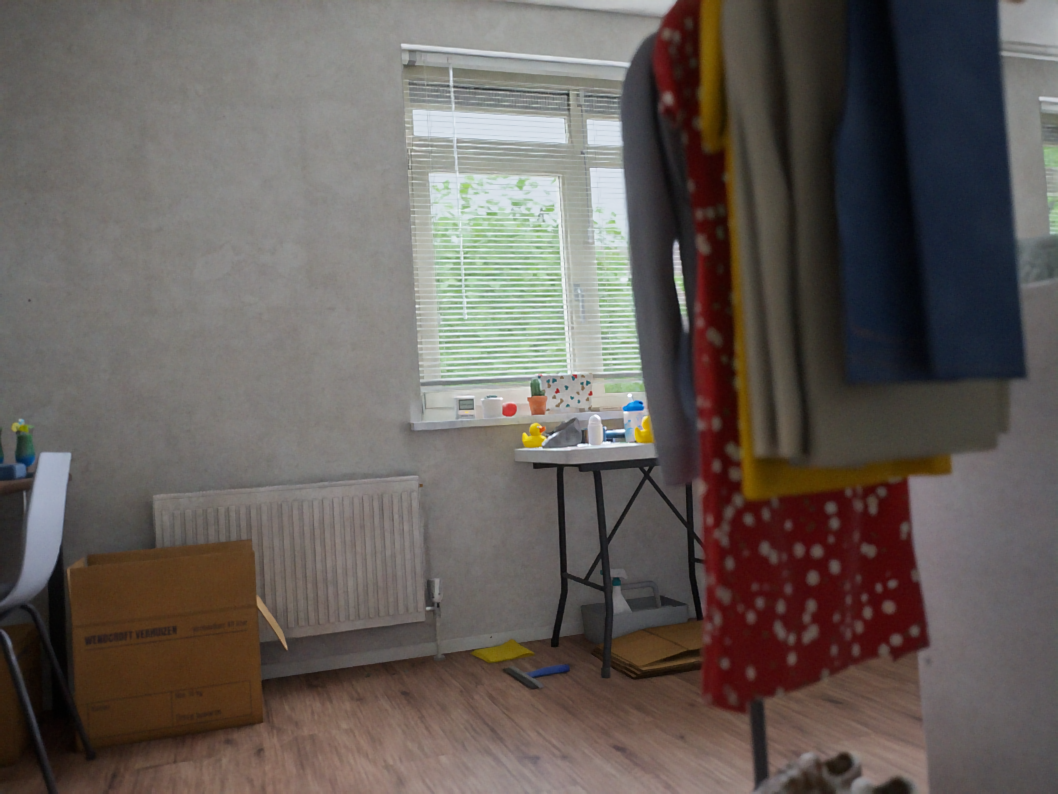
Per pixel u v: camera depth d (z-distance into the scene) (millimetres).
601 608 3352
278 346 3096
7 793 2119
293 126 3155
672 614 3198
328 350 3150
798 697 2471
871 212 1001
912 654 2829
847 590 1292
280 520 2936
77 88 2936
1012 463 1378
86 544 2867
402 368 3232
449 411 3449
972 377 1004
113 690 2416
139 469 2930
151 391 2956
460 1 3384
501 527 3317
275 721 2545
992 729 1438
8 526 2288
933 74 1006
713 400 1156
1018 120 4260
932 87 1004
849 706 2370
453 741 2288
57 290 2882
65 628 2750
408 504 3076
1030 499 1350
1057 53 4303
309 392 3121
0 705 2304
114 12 2986
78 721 2300
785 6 1012
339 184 3196
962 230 1013
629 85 1269
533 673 2823
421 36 3326
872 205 1003
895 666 2710
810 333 1001
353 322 3184
